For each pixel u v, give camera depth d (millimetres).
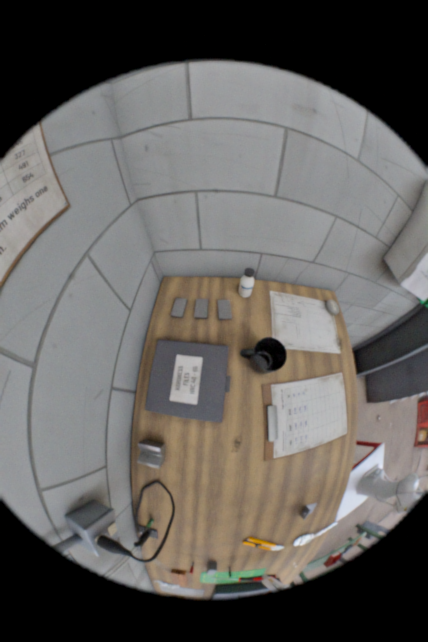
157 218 365
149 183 260
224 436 349
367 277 428
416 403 753
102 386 264
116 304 316
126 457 300
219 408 347
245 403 385
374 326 777
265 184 255
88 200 151
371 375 1065
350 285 503
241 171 233
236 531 186
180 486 279
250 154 187
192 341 466
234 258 500
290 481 267
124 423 329
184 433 353
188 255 501
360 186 150
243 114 88
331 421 332
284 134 116
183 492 270
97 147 89
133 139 132
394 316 603
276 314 498
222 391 365
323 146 105
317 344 447
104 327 278
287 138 124
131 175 228
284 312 501
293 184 235
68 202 110
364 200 179
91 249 205
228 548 136
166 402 354
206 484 284
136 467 299
